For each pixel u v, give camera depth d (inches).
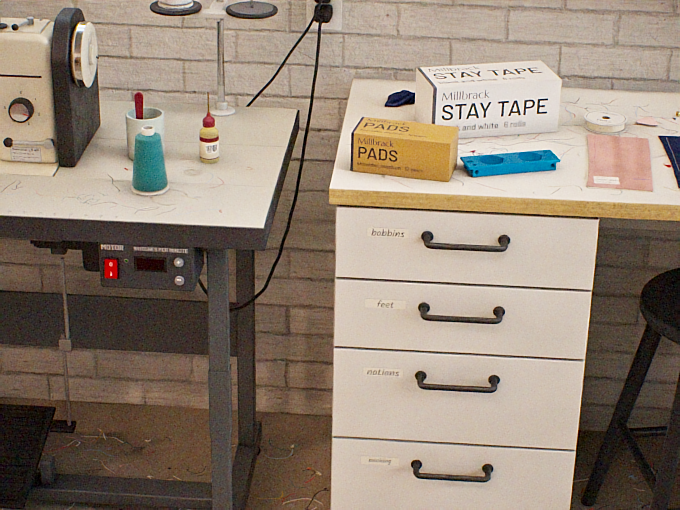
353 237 100.28
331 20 116.92
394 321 102.80
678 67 116.68
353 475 108.49
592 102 114.28
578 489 123.44
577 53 116.80
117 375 132.60
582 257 99.67
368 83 117.14
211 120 105.04
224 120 113.78
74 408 133.07
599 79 117.58
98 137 110.20
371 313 102.66
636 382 114.19
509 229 99.18
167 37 118.72
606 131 108.40
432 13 116.28
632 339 127.25
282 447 128.15
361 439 107.20
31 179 103.06
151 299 118.89
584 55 116.83
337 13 116.64
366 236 100.18
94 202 99.84
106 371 132.50
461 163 102.98
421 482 108.32
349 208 99.39
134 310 119.32
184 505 117.64
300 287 127.46
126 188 102.00
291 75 119.32
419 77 108.00
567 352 102.84
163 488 118.36
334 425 106.78
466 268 100.65
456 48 117.35
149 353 131.38
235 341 119.86
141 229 97.46
